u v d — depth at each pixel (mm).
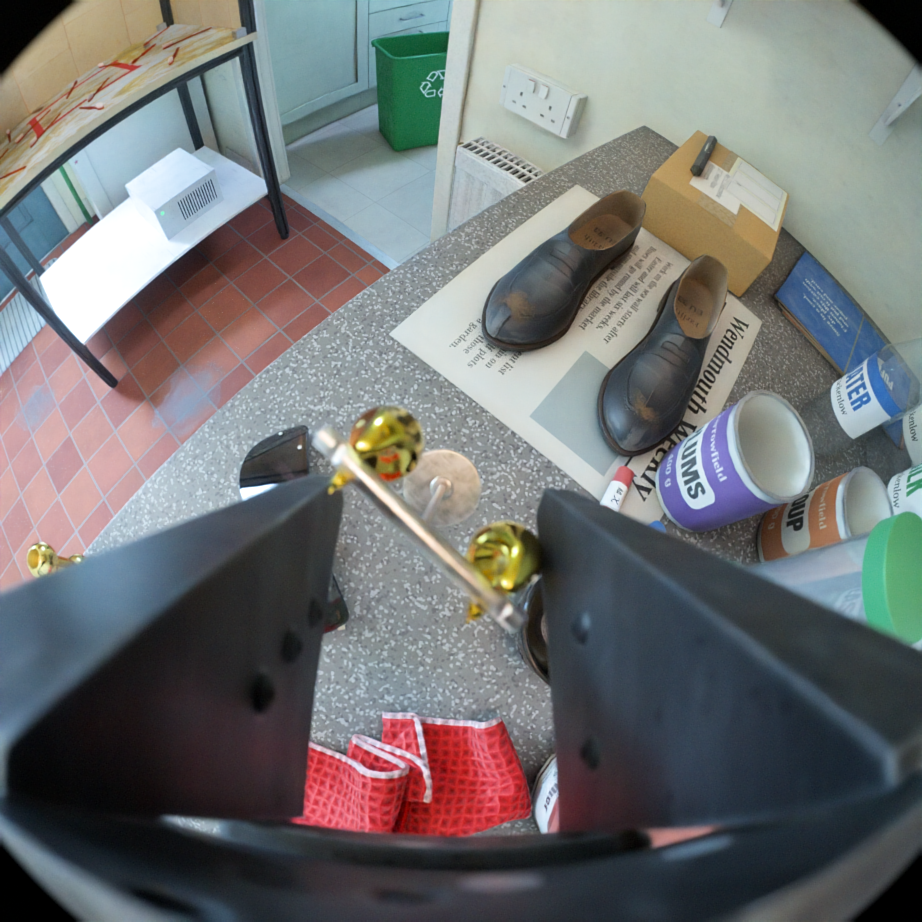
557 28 496
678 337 344
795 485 267
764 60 339
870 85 248
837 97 302
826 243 479
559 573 90
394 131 1635
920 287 386
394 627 305
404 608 310
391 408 96
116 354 1307
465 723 284
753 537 354
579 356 388
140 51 736
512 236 428
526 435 359
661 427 347
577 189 467
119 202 1352
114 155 1161
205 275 1441
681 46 405
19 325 1294
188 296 1406
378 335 376
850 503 302
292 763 62
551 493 101
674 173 403
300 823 57
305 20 1150
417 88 1444
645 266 437
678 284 371
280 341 1380
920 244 346
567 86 579
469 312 391
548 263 368
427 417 357
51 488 1129
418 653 301
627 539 64
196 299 1404
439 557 90
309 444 340
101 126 629
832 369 435
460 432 355
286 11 1054
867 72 237
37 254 1368
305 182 1635
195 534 51
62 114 614
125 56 732
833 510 262
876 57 207
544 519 105
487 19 546
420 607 311
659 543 63
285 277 1463
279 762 56
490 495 342
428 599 313
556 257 365
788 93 354
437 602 313
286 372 357
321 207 1589
